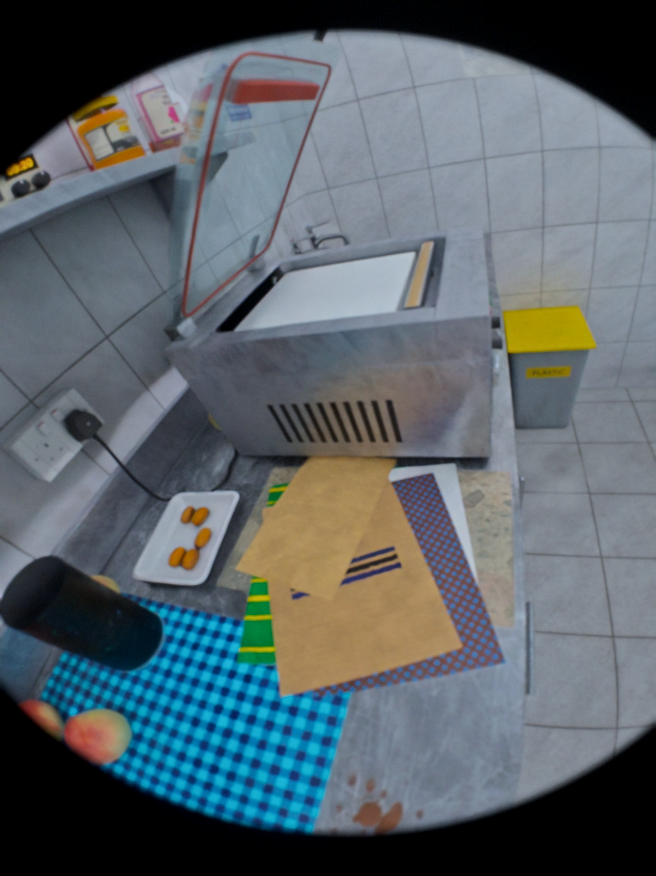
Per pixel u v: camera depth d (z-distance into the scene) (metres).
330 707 0.407
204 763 0.381
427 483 0.611
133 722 0.431
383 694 0.407
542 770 0.851
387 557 0.530
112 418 0.700
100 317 0.671
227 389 0.616
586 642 1.082
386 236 1.558
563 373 1.497
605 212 1.280
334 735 0.384
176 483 0.772
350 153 1.336
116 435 0.708
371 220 1.520
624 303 1.524
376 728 0.381
